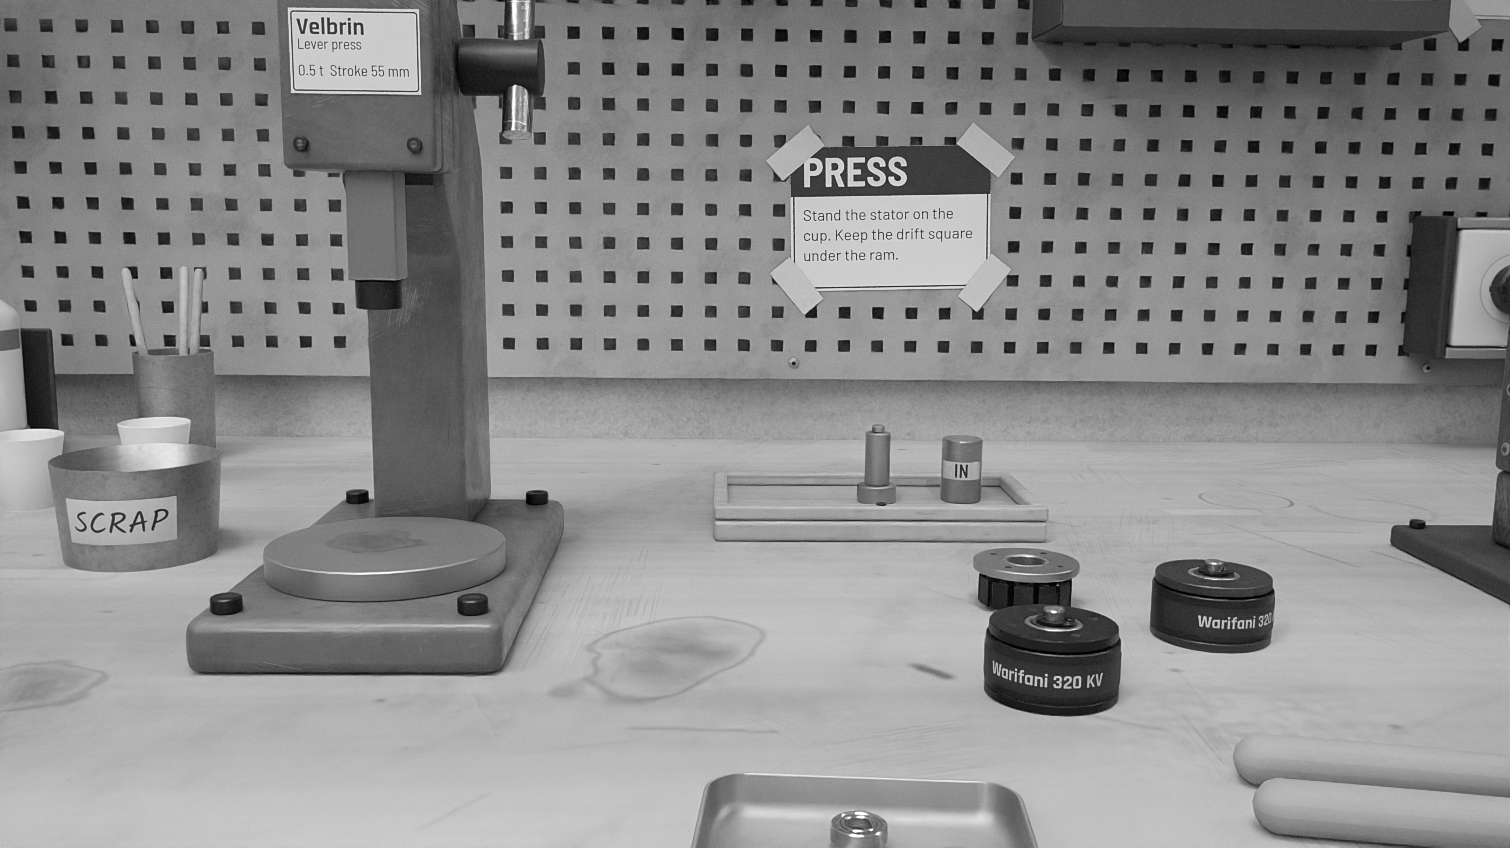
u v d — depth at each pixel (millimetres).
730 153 1005
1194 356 1037
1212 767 444
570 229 1011
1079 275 1053
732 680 521
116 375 1047
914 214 1015
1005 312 1056
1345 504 847
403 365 641
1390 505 845
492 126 998
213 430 950
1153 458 997
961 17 994
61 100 988
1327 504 846
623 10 988
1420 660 552
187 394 926
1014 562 624
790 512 733
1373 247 1028
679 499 841
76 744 453
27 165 995
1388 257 1029
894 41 996
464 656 519
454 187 619
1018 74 1028
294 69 531
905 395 1064
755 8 990
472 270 667
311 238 1008
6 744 452
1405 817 383
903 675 528
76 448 992
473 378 672
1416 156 1018
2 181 996
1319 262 1028
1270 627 566
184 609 604
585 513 800
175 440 839
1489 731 477
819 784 400
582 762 443
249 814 402
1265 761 423
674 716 483
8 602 611
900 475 826
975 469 778
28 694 498
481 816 403
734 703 497
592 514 798
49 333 942
